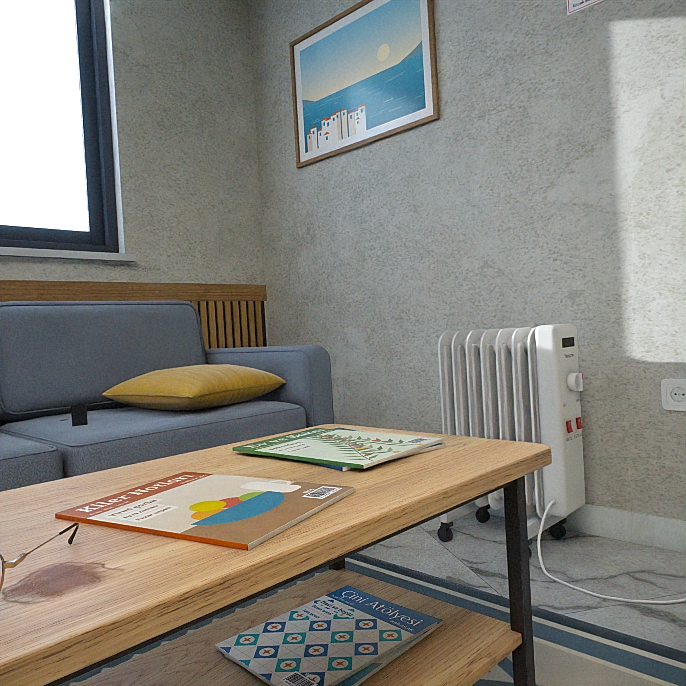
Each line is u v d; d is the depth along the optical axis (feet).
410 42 6.997
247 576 1.636
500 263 6.352
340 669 2.676
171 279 8.044
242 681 2.694
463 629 3.042
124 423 5.079
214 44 8.649
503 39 6.199
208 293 8.403
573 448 5.218
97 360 6.249
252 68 9.123
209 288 8.417
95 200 7.602
